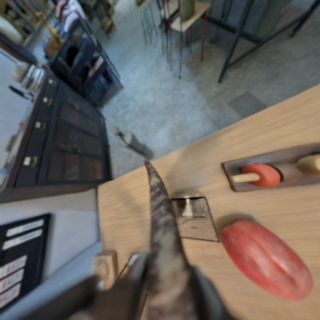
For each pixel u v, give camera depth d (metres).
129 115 1.743
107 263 0.257
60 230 1.069
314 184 0.133
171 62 1.542
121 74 2.287
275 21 0.858
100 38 3.992
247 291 0.149
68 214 1.194
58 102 1.122
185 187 0.229
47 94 1.037
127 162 1.479
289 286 0.090
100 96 2.570
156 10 2.212
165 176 0.260
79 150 1.113
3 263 0.706
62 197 1.209
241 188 0.167
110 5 3.721
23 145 0.699
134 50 2.261
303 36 0.820
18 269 0.748
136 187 0.298
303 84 0.750
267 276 0.099
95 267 0.274
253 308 0.143
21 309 0.617
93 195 1.605
